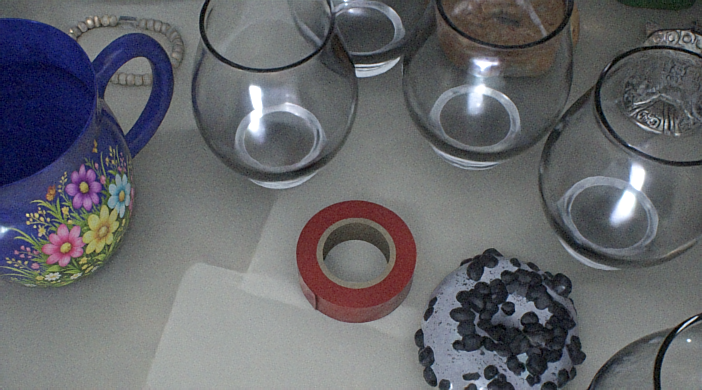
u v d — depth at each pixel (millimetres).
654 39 496
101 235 417
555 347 408
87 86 409
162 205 491
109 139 405
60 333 456
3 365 448
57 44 405
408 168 497
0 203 369
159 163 505
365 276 465
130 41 419
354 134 509
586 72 525
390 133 509
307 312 456
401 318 453
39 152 484
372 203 464
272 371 441
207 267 471
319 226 459
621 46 533
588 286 457
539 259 466
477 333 412
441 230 477
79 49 394
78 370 446
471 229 476
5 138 470
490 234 474
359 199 488
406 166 497
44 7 566
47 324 459
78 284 469
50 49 410
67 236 399
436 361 417
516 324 426
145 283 468
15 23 403
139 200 493
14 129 469
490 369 402
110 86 533
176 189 496
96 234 413
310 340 449
